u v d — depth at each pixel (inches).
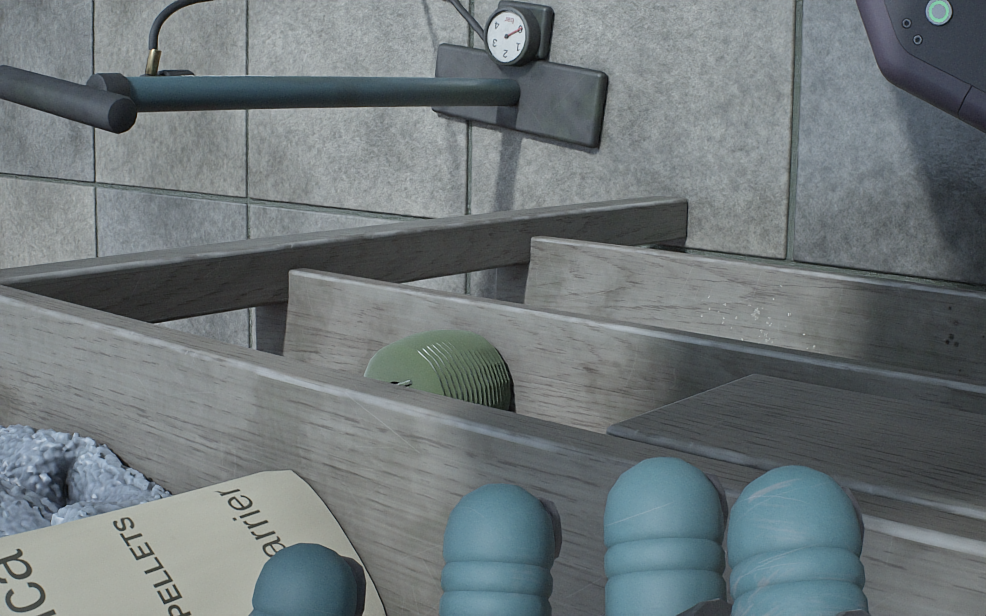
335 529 17.63
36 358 23.36
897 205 45.97
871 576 12.28
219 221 74.20
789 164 48.95
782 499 4.54
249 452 19.00
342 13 64.75
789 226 49.43
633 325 28.20
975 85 33.66
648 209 49.89
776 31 48.40
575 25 54.93
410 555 16.86
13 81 40.01
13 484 20.78
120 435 21.56
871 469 13.77
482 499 5.55
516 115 57.05
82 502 19.47
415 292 32.35
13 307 23.76
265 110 69.94
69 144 85.07
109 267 30.92
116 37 79.54
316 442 17.87
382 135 63.89
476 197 60.19
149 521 16.28
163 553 15.97
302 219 69.01
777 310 37.99
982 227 43.79
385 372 29.45
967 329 33.90
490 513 5.48
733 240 51.07
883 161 46.12
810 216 48.53
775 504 4.54
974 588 11.52
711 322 39.65
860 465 13.93
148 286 31.90
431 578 16.64
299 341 35.71
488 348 30.28
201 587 15.83
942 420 15.86
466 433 15.84
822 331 37.03
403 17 61.84
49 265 30.78
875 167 46.37
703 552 5.12
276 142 69.63
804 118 48.11
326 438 17.71
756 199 50.09
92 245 84.48
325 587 5.35
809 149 48.16
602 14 53.88
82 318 22.11
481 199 60.00
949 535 11.75
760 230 50.15
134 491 20.27
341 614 5.39
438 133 61.26
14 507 19.99
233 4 70.83
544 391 29.84
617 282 41.92
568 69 54.77
